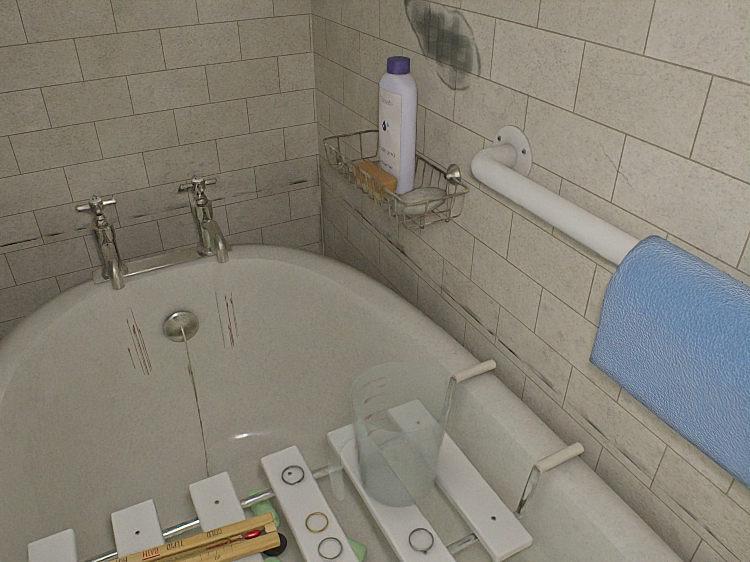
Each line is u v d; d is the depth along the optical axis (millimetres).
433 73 891
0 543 704
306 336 1190
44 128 1109
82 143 1154
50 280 1256
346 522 1114
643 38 556
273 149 1350
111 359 1101
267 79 1265
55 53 1057
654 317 505
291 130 1348
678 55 529
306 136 1372
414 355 952
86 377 1059
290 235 1484
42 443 921
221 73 1214
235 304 1188
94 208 1007
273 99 1293
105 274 1078
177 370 1192
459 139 876
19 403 873
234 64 1217
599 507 674
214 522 719
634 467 718
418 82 935
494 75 767
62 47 1057
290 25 1230
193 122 1236
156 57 1141
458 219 935
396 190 948
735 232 524
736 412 453
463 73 825
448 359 895
